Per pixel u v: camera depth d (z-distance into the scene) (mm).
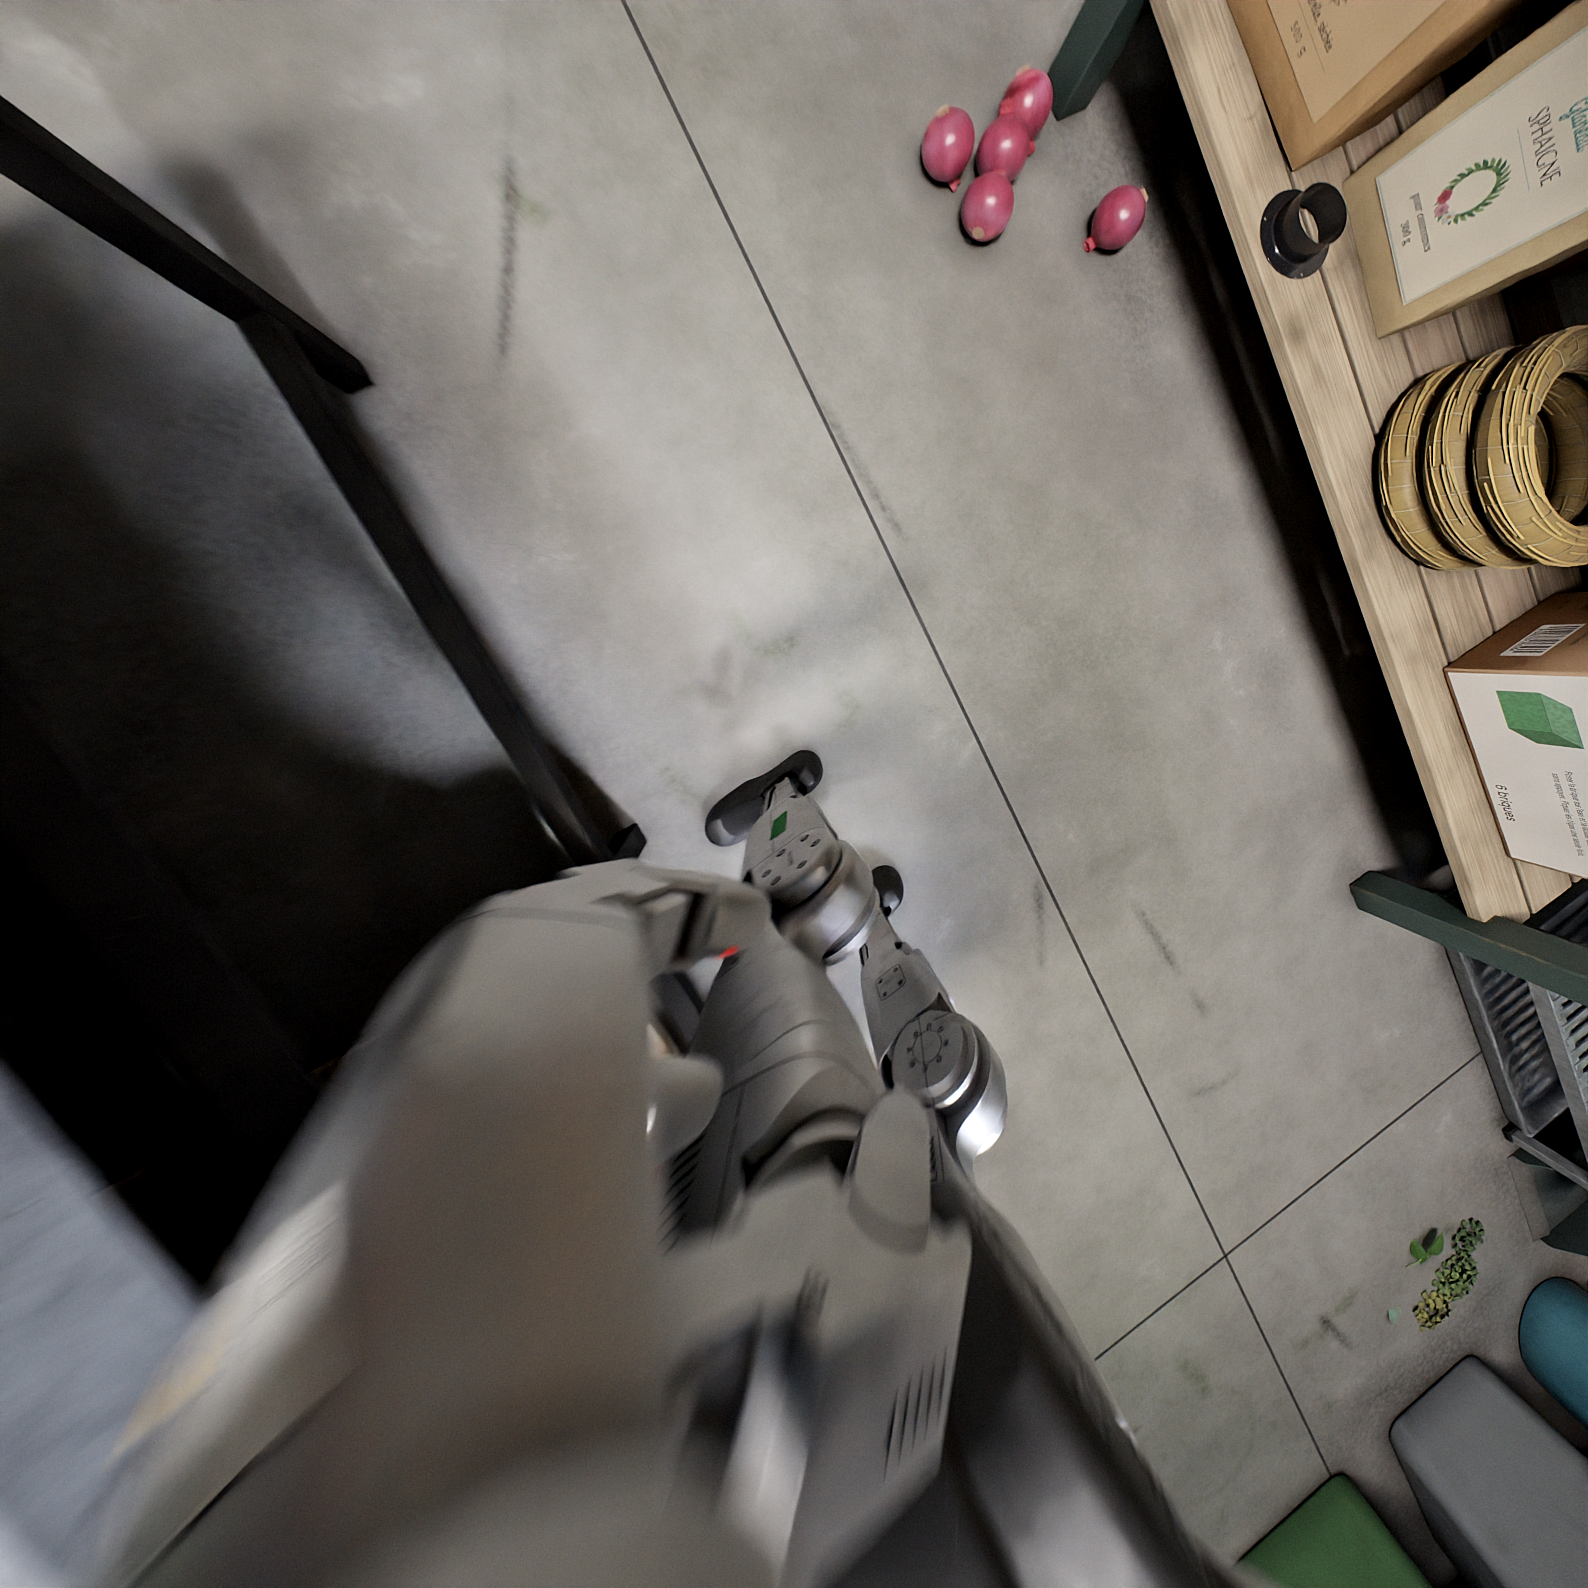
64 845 193
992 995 854
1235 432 871
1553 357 594
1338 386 702
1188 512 864
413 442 657
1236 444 873
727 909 157
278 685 647
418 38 632
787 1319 63
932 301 765
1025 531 814
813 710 771
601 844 601
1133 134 806
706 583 732
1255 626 902
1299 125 640
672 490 716
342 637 656
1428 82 637
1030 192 782
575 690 709
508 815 704
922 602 791
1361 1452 1073
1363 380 708
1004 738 829
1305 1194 1003
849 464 758
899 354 761
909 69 739
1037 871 855
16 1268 121
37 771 196
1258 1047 960
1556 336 605
